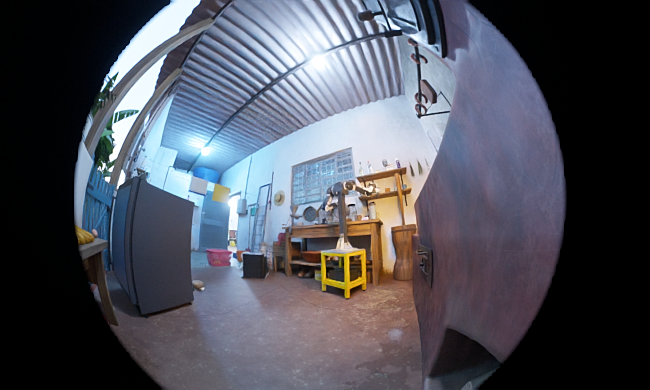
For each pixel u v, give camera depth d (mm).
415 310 712
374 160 2389
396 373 233
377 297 1107
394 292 1145
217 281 1369
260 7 594
